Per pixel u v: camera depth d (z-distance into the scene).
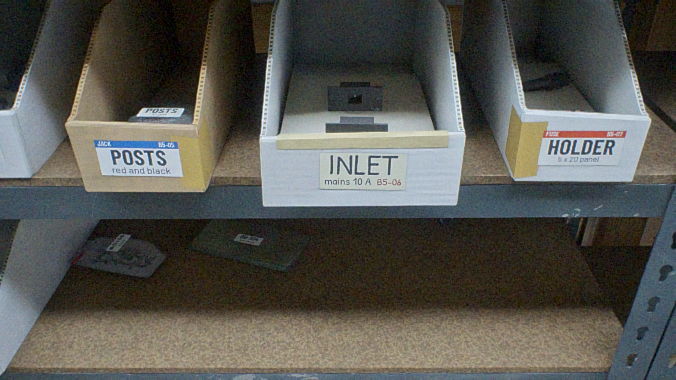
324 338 0.632
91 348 0.622
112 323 0.653
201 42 0.691
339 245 0.770
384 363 0.602
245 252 0.744
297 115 0.512
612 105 0.491
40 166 0.491
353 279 0.712
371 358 0.608
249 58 0.656
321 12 0.651
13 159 0.466
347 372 0.602
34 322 0.654
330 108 0.518
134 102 0.551
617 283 0.815
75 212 0.496
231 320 0.656
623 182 0.478
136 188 0.453
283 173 0.421
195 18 0.676
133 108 0.548
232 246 0.755
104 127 0.425
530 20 0.688
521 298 0.682
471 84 0.636
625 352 0.580
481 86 0.585
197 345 0.625
